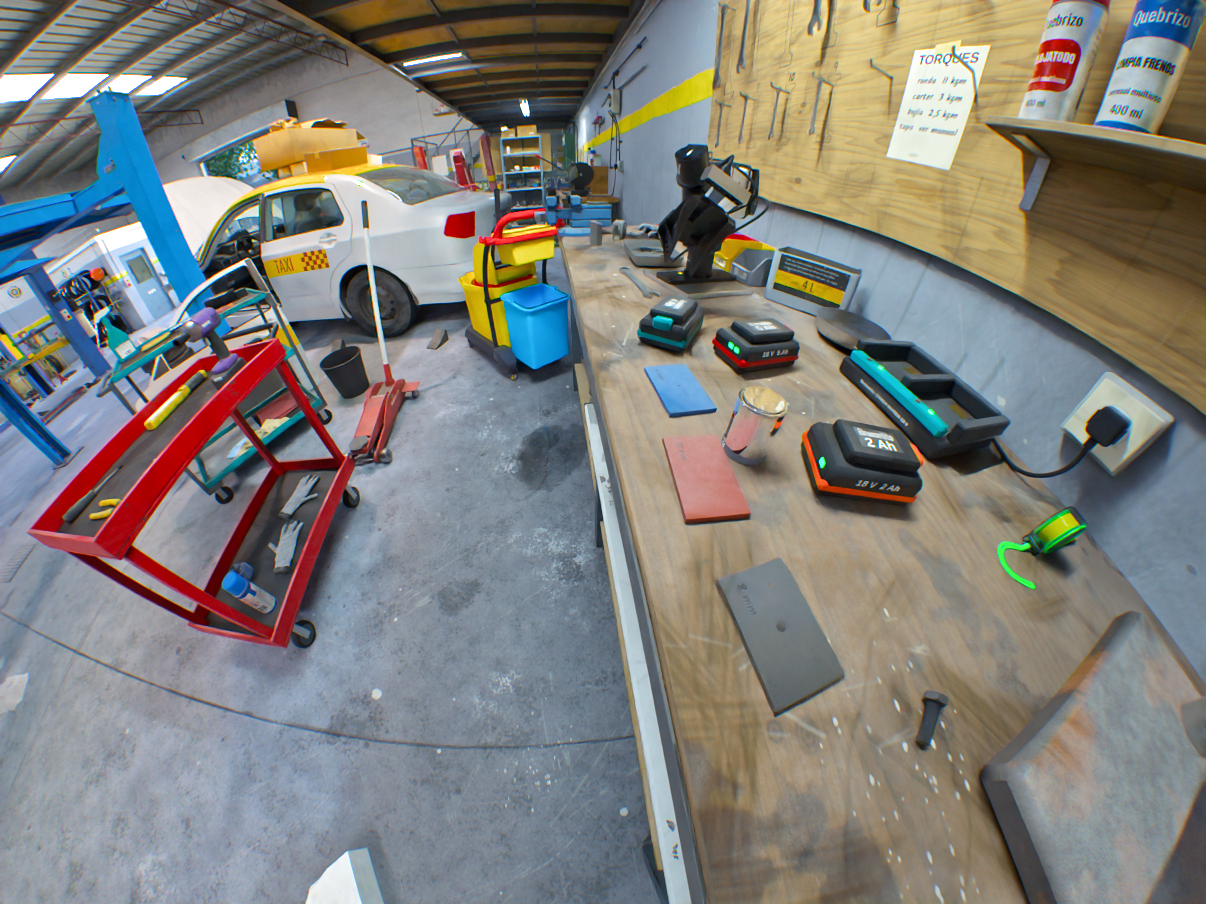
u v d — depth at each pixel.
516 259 1.477
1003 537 0.218
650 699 0.307
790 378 0.433
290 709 0.690
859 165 0.484
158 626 0.755
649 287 0.703
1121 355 0.148
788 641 0.185
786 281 0.621
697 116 1.108
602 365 0.452
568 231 1.168
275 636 0.681
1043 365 0.257
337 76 5.095
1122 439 0.148
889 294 0.523
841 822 0.100
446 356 2.287
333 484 1.112
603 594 1.068
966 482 0.277
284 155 1.742
